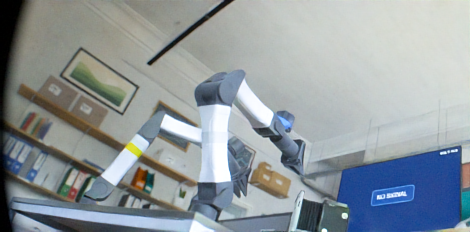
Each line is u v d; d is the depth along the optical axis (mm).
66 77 2973
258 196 5147
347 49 4162
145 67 3873
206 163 791
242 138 5079
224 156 826
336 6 3615
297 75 4617
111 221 600
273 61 4396
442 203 1279
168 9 3643
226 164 829
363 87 4765
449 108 5030
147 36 3899
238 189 1358
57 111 2741
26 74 2601
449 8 3565
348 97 4975
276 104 5221
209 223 592
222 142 820
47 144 2535
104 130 3298
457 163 1340
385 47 4104
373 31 3899
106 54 3426
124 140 3496
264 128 1032
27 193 2469
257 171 5059
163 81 4081
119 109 3489
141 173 3582
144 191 3381
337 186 6898
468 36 3877
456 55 4145
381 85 4708
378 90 4802
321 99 5051
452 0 3476
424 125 5292
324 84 4754
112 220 601
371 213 1416
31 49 2661
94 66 3273
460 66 4301
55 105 2651
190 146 4289
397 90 4779
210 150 792
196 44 4151
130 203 3187
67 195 2623
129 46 3704
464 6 3529
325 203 985
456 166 1335
